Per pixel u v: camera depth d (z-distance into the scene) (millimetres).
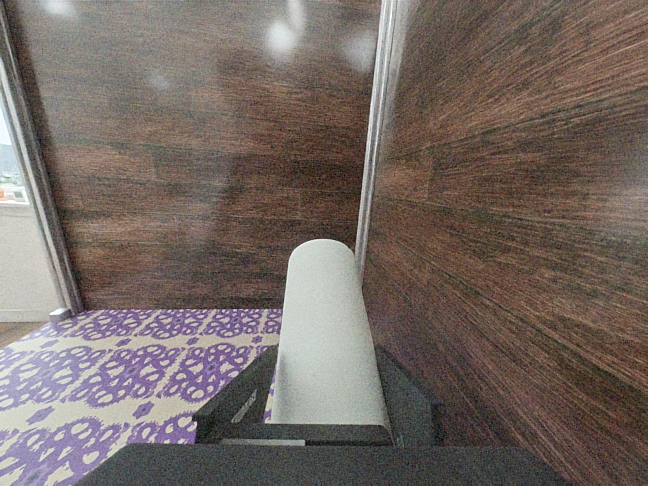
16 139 304
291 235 409
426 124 224
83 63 303
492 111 144
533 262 115
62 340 325
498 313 134
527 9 123
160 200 365
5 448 195
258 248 409
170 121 336
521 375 119
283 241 411
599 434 87
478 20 159
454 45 184
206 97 333
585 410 91
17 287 1396
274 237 407
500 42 140
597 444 87
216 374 288
